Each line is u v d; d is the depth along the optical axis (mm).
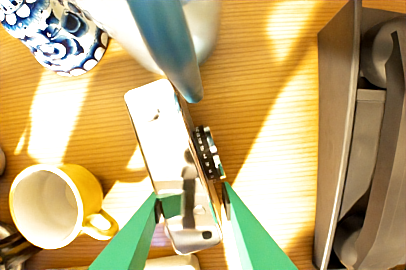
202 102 203
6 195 211
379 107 161
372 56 136
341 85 155
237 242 111
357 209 179
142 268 98
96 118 206
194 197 136
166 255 205
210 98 202
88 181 169
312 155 199
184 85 87
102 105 206
